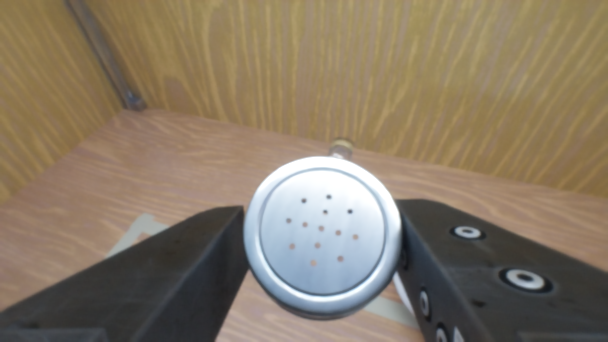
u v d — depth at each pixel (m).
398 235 0.090
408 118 0.564
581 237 0.487
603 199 0.534
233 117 0.735
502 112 0.494
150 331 0.054
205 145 0.701
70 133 0.709
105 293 0.064
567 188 0.547
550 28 0.396
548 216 0.517
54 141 0.680
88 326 0.054
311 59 0.552
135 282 0.067
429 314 0.070
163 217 0.566
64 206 0.599
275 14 0.517
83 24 0.657
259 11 0.523
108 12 0.646
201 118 0.775
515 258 0.064
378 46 0.492
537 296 0.052
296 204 0.095
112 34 0.687
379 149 0.641
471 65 0.462
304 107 0.635
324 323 0.423
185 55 0.653
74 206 0.598
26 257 0.525
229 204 0.578
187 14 0.580
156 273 0.070
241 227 0.109
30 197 0.622
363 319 0.423
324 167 0.099
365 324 0.418
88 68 0.714
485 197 0.552
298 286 0.087
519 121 0.495
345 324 0.420
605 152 0.480
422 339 0.402
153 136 0.736
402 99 0.542
